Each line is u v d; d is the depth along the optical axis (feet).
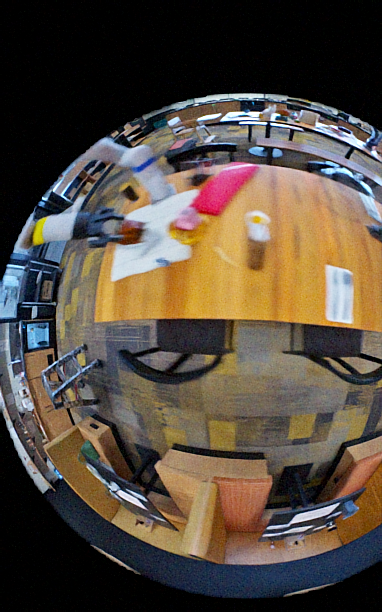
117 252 1.411
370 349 4.034
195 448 4.385
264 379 4.131
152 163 0.601
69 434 2.329
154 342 4.011
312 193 1.313
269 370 4.101
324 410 4.270
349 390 4.196
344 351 2.503
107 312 1.523
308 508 2.094
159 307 1.527
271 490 4.807
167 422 4.334
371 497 2.458
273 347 4.027
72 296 3.735
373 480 2.937
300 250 1.449
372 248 1.407
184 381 1.611
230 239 1.437
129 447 4.587
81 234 0.436
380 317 1.531
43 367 2.781
